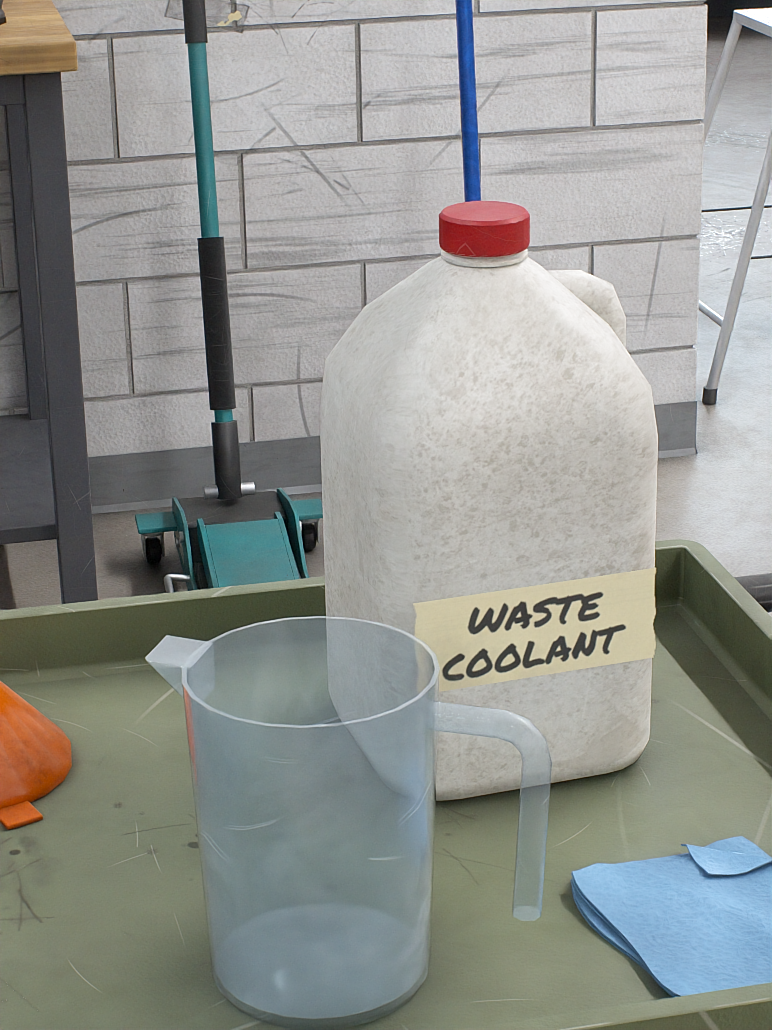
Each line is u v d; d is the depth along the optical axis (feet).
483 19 11.951
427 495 3.535
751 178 19.706
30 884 3.543
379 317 3.706
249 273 12.169
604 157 12.379
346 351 3.762
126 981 3.281
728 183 19.542
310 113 11.924
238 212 12.029
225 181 11.952
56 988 3.267
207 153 11.375
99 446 12.323
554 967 3.295
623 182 12.456
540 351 3.567
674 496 12.514
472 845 3.633
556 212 12.432
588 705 3.754
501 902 3.467
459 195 12.271
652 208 12.550
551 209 12.419
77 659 4.255
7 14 10.176
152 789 3.830
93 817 3.742
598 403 3.578
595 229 12.519
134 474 12.421
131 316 12.101
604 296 3.740
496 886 3.512
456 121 12.118
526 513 3.590
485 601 3.621
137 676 4.248
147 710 4.113
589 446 3.587
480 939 3.370
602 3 12.065
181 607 4.265
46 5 10.403
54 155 9.711
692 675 4.207
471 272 3.616
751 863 3.512
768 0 28.108
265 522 11.176
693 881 3.483
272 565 10.854
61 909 3.471
